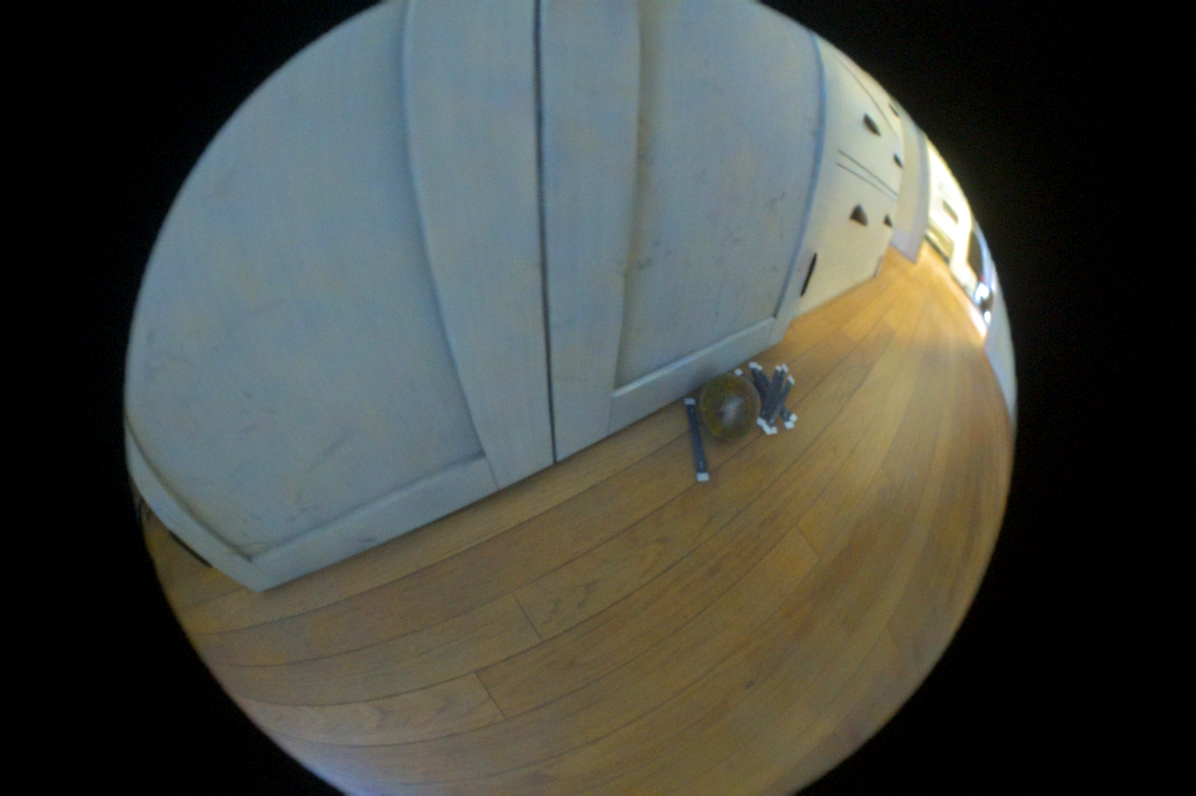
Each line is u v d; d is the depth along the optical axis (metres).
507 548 0.324
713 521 0.337
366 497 0.262
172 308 0.069
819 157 0.242
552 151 0.149
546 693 0.231
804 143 0.224
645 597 0.292
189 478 0.126
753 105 0.172
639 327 0.304
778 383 0.427
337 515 0.255
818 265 0.448
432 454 0.274
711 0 0.065
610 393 0.335
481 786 0.149
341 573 0.289
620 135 0.157
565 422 0.329
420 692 0.220
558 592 0.297
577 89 0.124
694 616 0.275
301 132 0.075
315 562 0.265
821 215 0.320
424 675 0.233
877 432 0.400
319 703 0.175
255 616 0.221
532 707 0.221
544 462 0.358
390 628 0.260
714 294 0.329
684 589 0.294
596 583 0.302
